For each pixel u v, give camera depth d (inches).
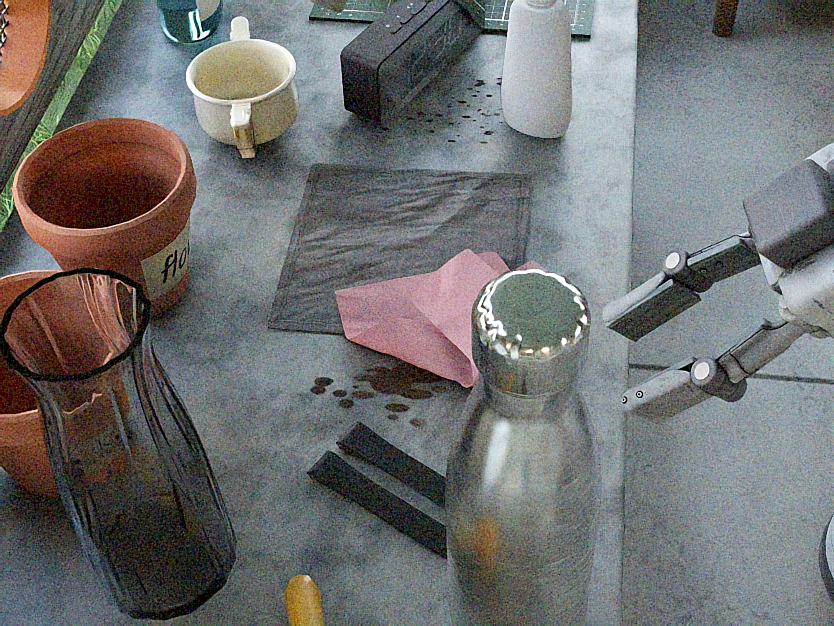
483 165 35.15
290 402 29.57
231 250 33.22
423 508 27.36
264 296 32.00
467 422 19.53
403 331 29.97
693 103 92.32
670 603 64.28
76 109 37.73
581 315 17.54
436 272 31.76
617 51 38.57
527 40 33.43
